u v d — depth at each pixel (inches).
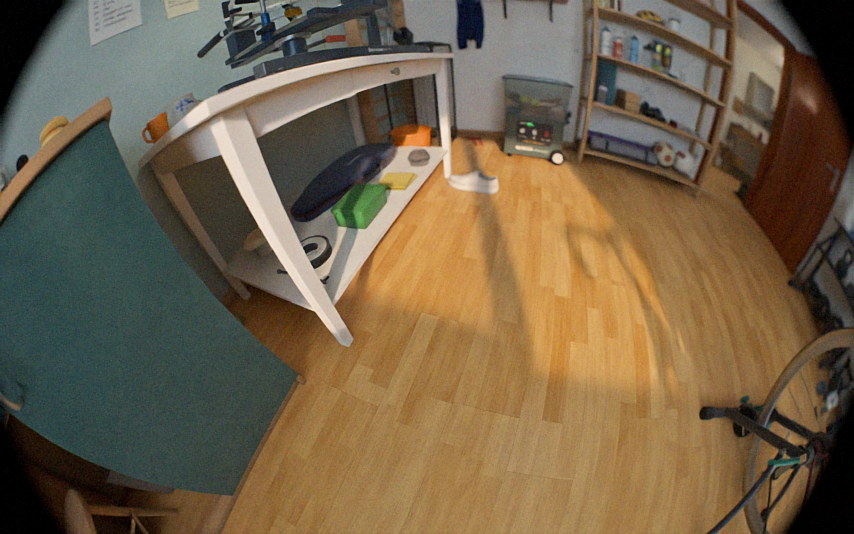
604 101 48.20
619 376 23.51
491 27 53.20
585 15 37.45
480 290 35.55
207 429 13.65
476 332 31.02
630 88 48.50
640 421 18.94
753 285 24.76
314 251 31.11
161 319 10.67
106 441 4.54
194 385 13.06
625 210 46.23
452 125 84.24
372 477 19.95
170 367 11.16
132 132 14.72
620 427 19.32
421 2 52.00
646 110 45.32
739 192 50.47
